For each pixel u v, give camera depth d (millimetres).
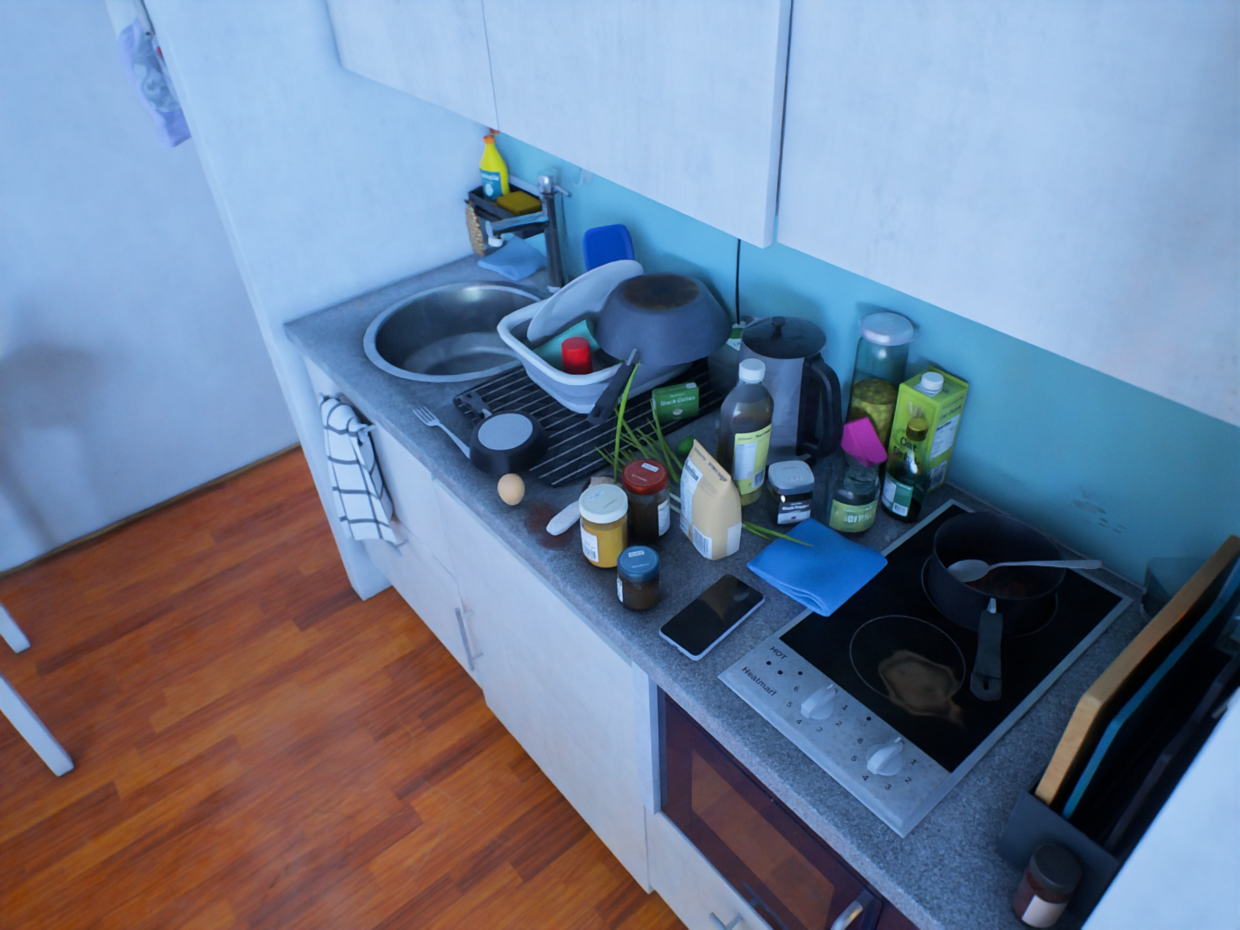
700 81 978
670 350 1489
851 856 948
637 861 1658
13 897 1850
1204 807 519
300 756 2087
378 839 1913
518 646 1653
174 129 1773
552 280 1964
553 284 1970
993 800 970
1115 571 1225
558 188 1797
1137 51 642
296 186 1803
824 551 1254
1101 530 1215
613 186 1749
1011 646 1128
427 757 2068
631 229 1765
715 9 915
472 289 2020
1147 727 910
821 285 1426
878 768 977
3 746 2150
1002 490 1319
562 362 1549
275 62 1667
